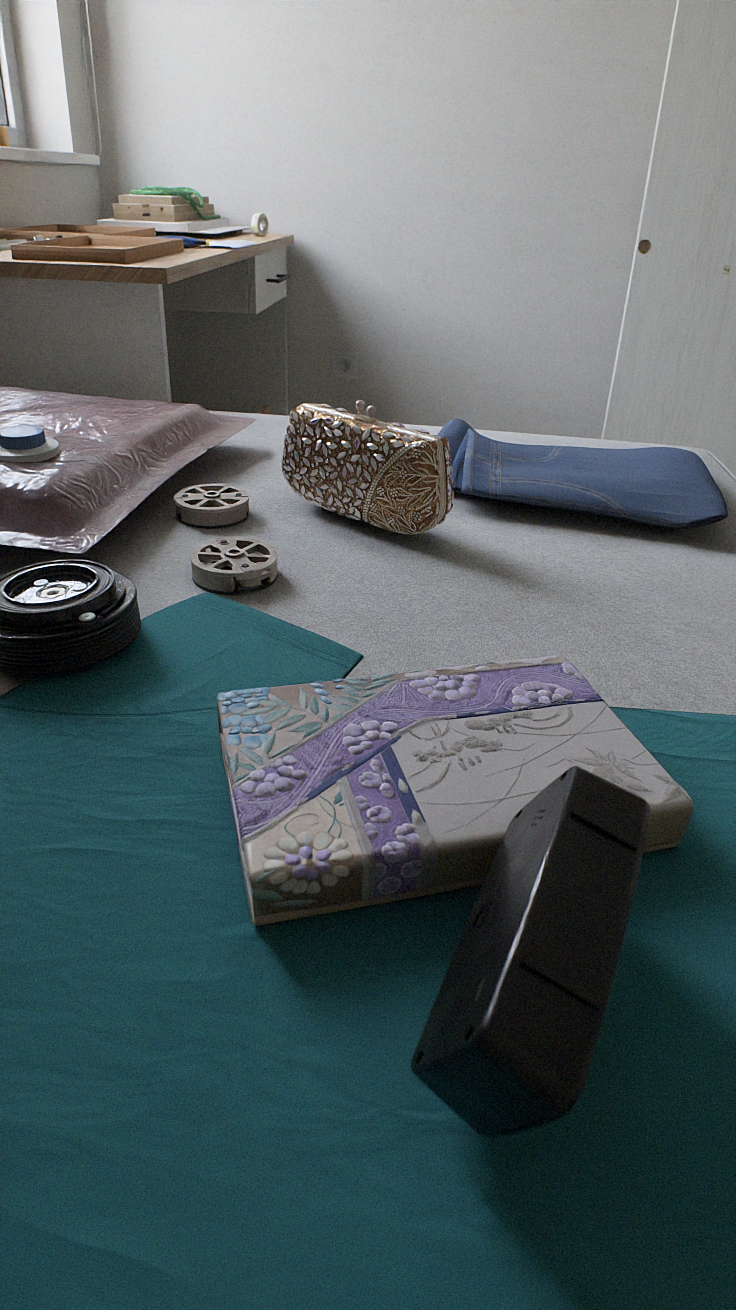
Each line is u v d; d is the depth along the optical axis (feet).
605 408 7.560
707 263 6.560
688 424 7.168
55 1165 0.895
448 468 2.437
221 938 1.185
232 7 6.169
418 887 1.249
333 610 2.134
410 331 7.370
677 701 1.839
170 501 2.796
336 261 7.111
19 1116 0.940
